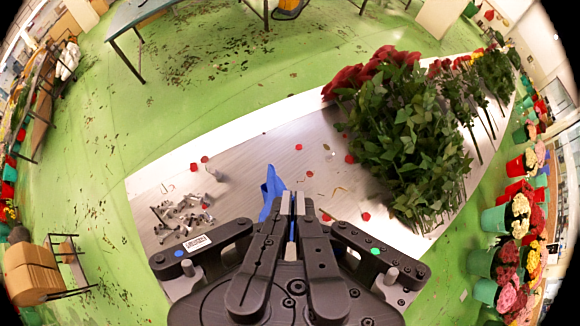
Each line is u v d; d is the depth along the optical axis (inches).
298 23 77.33
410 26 88.09
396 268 2.37
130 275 43.45
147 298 41.71
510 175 56.80
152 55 70.48
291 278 2.47
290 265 2.74
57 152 54.04
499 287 27.31
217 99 62.56
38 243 36.08
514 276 22.18
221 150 22.12
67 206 47.09
